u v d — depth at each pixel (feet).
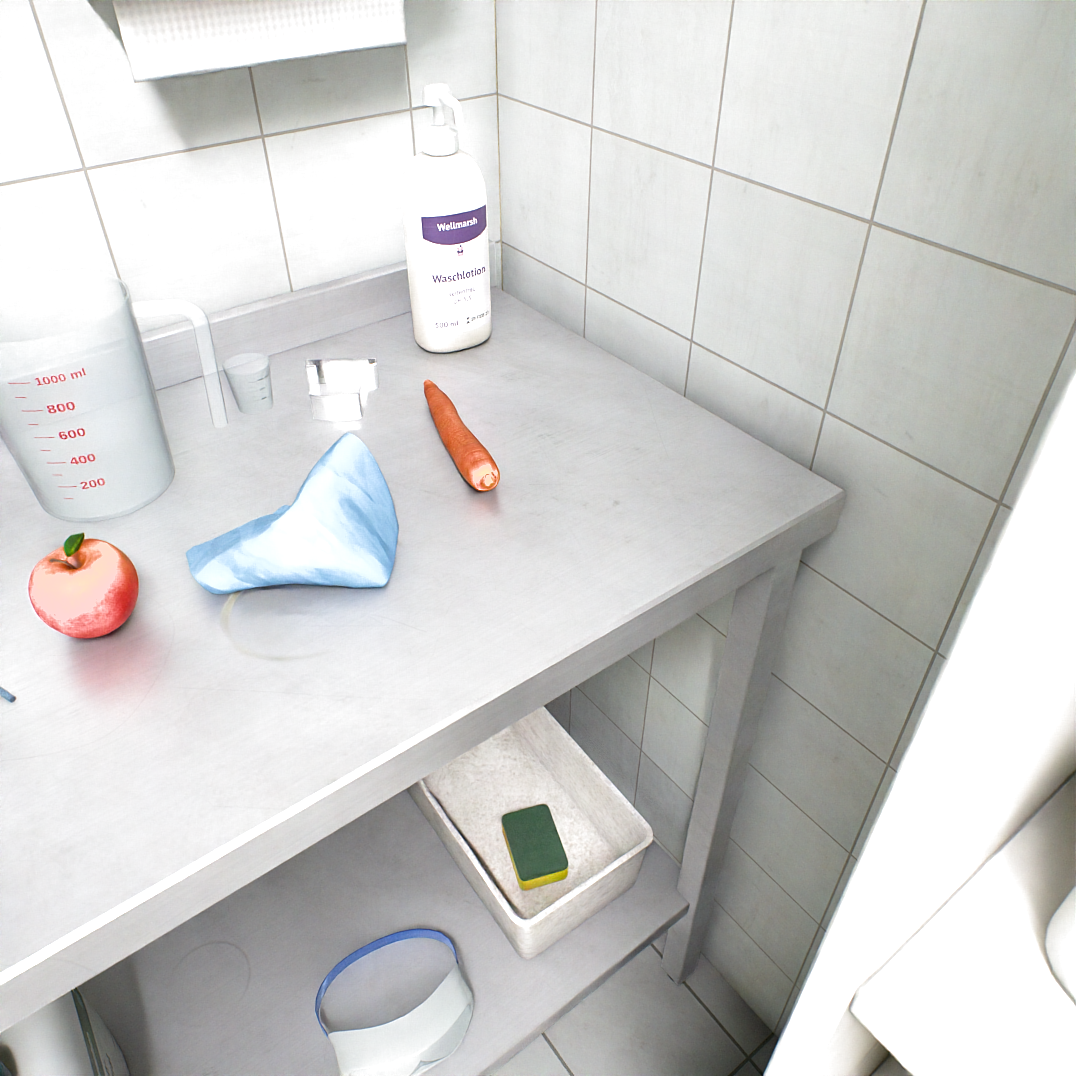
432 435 2.424
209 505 2.180
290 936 3.443
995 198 1.722
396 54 2.601
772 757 3.056
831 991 1.249
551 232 2.917
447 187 2.468
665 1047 3.809
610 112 2.482
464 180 2.484
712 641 3.078
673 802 3.775
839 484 2.329
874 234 1.964
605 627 1.853
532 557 2.026
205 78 2.323
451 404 2.435
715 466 2.308
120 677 1.745
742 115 2.126
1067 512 0.693
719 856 3.353
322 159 2.627
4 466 2.311
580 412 2.517
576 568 1.996
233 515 2.148
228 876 1.494
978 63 1.652
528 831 3.666
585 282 2.874
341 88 2.553
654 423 2.471
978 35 1.633
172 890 1.425
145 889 1.401
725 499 2.197
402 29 2.345
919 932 1.280
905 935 1.240
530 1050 3.800
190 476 2.275
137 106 2.260
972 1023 1.183
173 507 2.173
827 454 2.323
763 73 2.034
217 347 2.659
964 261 1.821
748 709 2.753
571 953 3.390
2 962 1.312
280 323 2.745
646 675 3.542
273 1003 3.249
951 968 1.240
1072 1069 1.140
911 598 2.281
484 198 2.564
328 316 2.836
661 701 3.525
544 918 3.140
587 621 1.865
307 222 2.699
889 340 2.038
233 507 2.173
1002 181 1.699
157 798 1.530
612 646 1.894
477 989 3.287
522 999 3.259
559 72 2.588
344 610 1.892
